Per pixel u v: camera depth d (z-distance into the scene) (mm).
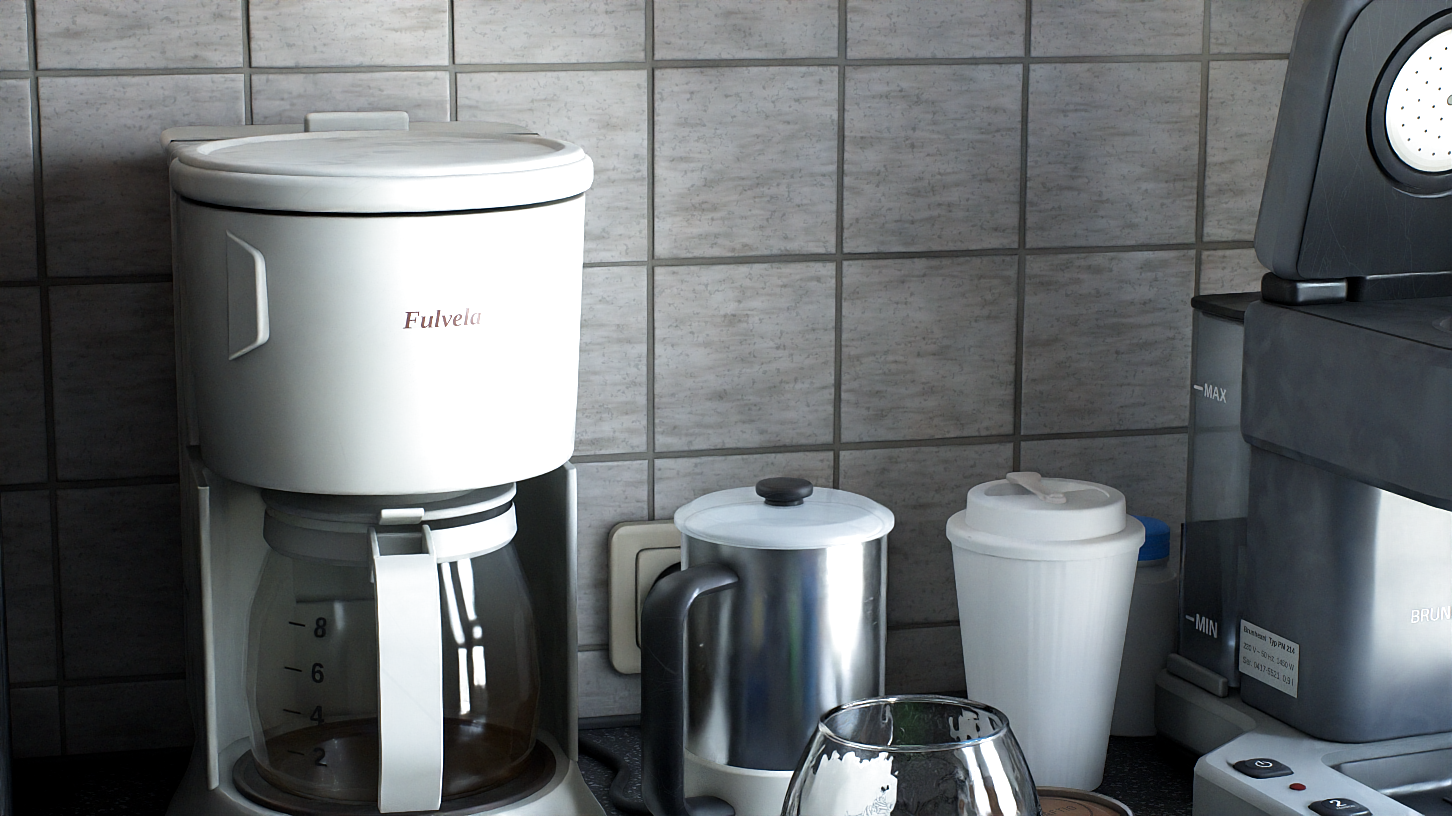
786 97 1438
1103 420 1516
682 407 1455
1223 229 1513
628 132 1421
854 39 1441
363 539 1172
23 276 1360
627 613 1458
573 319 1191
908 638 1512
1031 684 1344
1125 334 1510
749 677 1171
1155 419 1524
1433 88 1273
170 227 1372
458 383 1140
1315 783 1244
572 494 1241
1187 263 1512
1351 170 1273
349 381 1130
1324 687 1299
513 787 1222
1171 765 1414
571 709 1260
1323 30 1246
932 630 1515
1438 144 1289
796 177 1447
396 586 1126
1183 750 1395
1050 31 1467
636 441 1453
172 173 1167
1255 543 1341
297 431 1140
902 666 1514
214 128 1318
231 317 1140
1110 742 1451
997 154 1473
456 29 1389
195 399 1239
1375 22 1242
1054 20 1467
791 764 1176
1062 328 1501
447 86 1394
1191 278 1514
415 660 1124
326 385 1132
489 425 1152
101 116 1354
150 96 1358
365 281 1120
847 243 1461
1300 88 1262
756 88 1433
